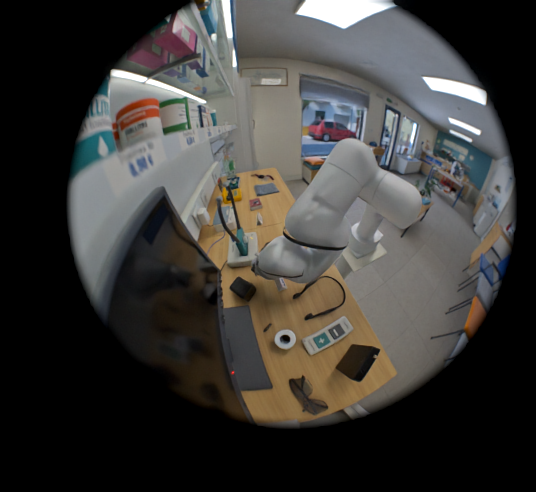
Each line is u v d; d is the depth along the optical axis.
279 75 1.563
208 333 0.121
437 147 3.862
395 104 2.357
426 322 0.470
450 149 3.109
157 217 0.117
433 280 0.813
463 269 0.666
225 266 0.381
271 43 0.882
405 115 2.759
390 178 0.187
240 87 1.080
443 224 1.534
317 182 0.189
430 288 0.754
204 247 0.437
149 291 0.064
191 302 0.129
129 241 0.060
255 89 1.627
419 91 1.237
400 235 1.509
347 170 0.166
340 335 0.195
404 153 3.351
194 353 0.064
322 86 1.837
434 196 2.460
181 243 0.165
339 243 0.195
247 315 0.249
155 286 0.076
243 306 0.269
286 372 0.131
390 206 0.182
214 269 0.265
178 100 0.134
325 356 0.164
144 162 0.052
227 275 0.355
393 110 2.519
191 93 0.382
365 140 2.898
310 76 1.693
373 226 0.409
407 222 0.173
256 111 1.877
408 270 1.046
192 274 0.167
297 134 2.365
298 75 1.641
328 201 0.176
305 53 1.188
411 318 0.592
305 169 2.690
